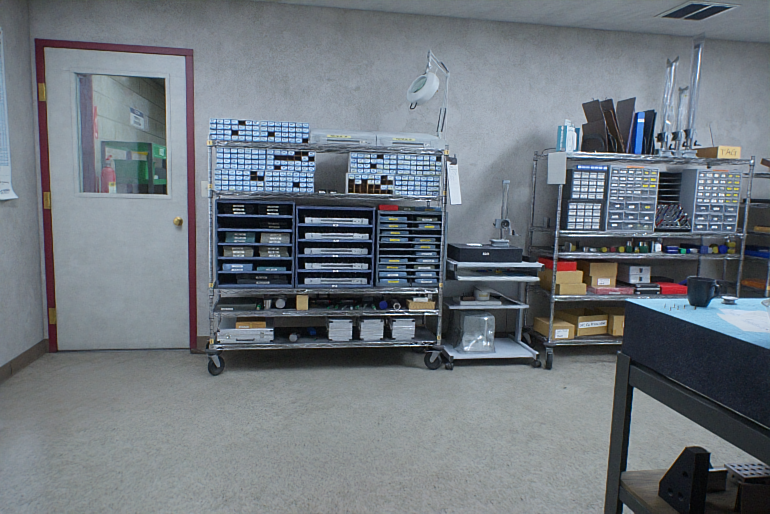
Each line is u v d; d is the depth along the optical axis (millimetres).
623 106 4078
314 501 2258
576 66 4454
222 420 2998
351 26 4129
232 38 4004
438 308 3870
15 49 3591
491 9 4033
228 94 4049
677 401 1758
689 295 1948
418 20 4204
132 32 3892
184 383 3528
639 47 4521
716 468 2169
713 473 1993
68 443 2687
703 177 4129
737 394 1529
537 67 4402
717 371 1600
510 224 4084
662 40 4545
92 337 4110
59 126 3892
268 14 4024
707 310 1881
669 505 1901
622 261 4742
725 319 1748
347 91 4185
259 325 3721
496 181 4467
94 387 3415
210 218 3536
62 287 4031
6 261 3496
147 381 3543
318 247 3774
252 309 3692
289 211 3981
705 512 1866
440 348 3870
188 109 4006
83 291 4058
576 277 4055
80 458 2547
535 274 4035
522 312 4323
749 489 1832
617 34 4476
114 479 2378
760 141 4812
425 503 2267
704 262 4873
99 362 3881
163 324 4182
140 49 3903
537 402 3385
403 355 4250
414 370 3910
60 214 3966
